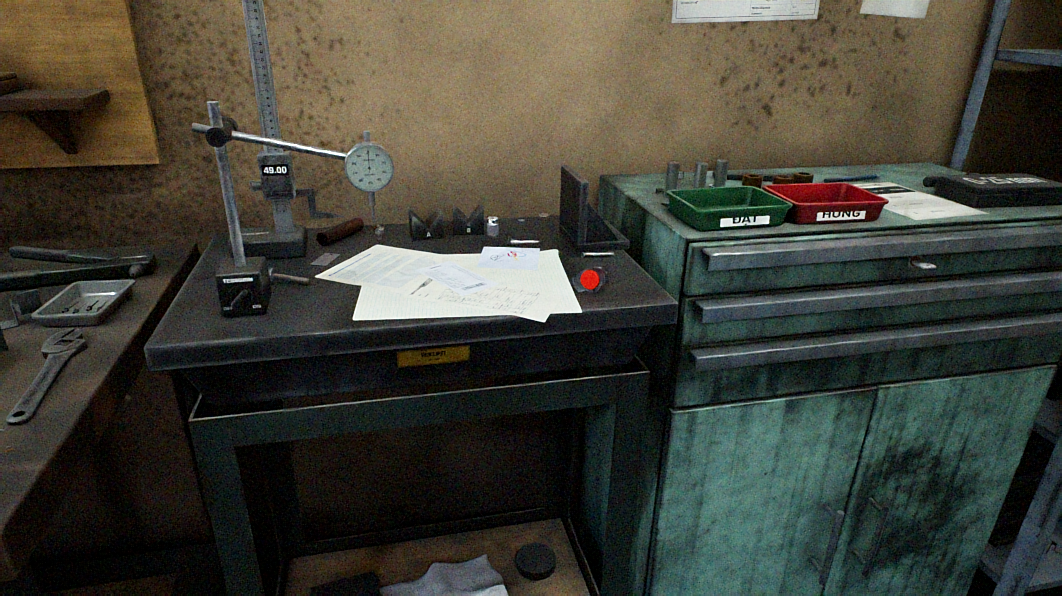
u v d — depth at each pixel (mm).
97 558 1384
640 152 1287
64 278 966
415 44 1118
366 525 1505
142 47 1032
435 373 835
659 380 1059
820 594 1299
